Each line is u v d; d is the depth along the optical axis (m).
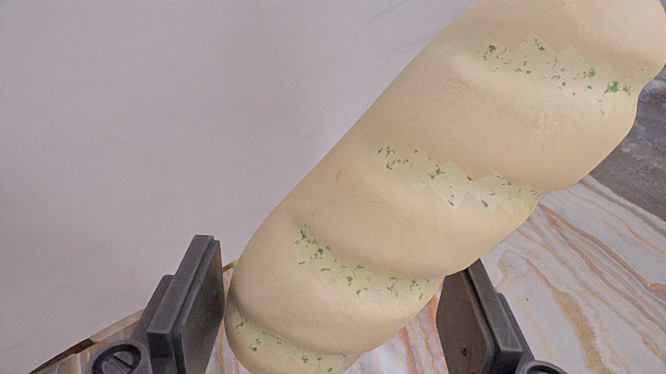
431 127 0.096
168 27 0.174
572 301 0.440
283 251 0.115
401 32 0.267
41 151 0.189
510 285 0.446
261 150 0.291
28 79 0.159
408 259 0.101
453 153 0.095
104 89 0.182
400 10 0.247
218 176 0.292
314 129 0.297
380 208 0.099
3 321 0.309
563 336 0.427
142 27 0.168
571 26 0.088
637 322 0.433
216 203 0.324
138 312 1.120
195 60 0.196
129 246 0.300
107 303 0.377
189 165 0.263
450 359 0.127
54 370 0.412
